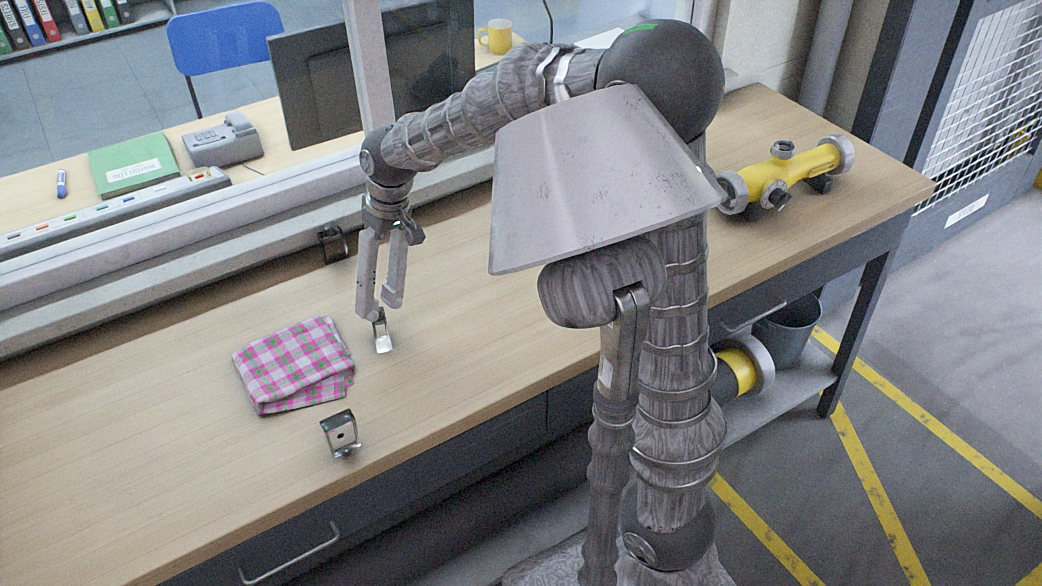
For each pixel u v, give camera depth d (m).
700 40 0.754
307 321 1.537
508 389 1.429
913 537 2.160
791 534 2.175
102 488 1.288
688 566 1.179
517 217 0.628
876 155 1.961
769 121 2.085
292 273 1.671
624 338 0.699
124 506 1.262
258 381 1.420
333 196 1.748
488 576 1.889
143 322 1.570
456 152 1.083
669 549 1.147
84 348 1.520
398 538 1.795
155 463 1.323
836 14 2.120
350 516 1.377
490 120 0.964
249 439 1.356
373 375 1.459
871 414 2.472
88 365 1.487
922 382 2.563
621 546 1.292
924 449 2.372
